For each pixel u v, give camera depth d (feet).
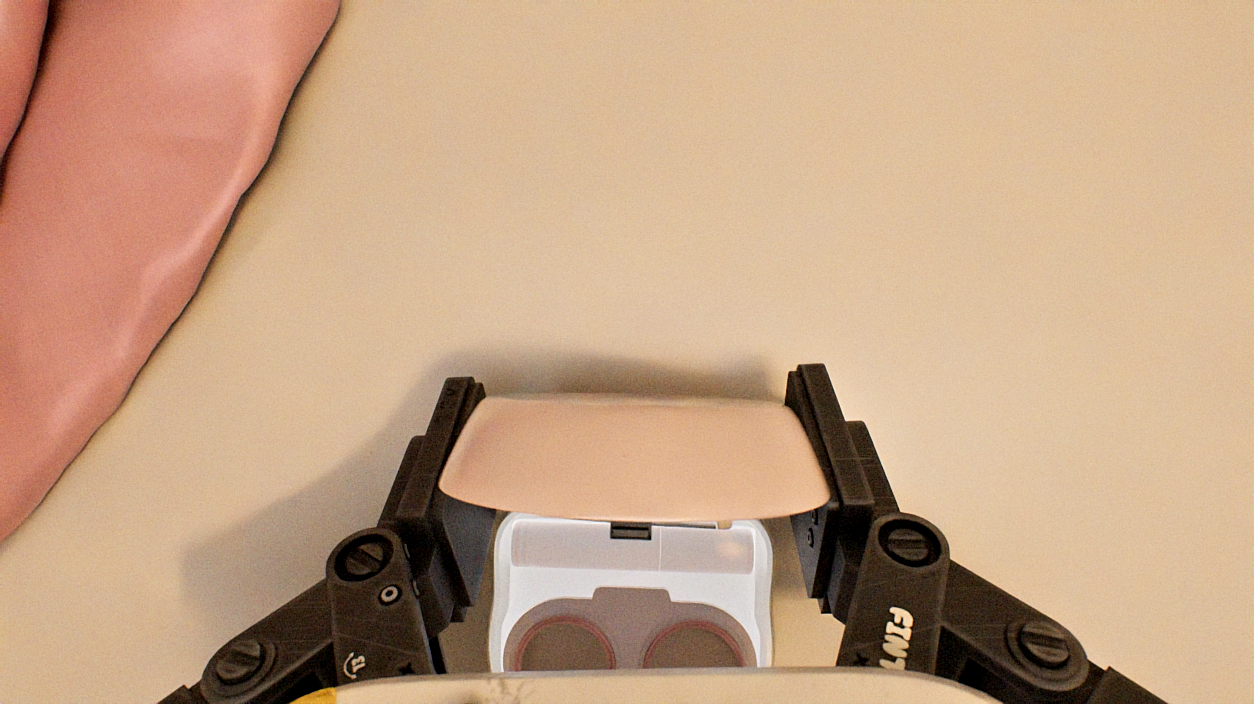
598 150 0.537
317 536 0.542
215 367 0.543
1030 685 0.302
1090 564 0.533
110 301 0.494
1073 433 0.533
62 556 0.546
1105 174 0.531
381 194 0.540
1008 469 0.534
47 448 0.508
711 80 0.536
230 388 0.543
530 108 0.538
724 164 0.536
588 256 0.538
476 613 0.541
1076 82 0.531
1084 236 0.532
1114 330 0.532
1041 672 0.302
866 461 0.413
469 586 0.419
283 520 0.543
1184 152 0.530
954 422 0.534
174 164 0.483
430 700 0.268
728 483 0.293
